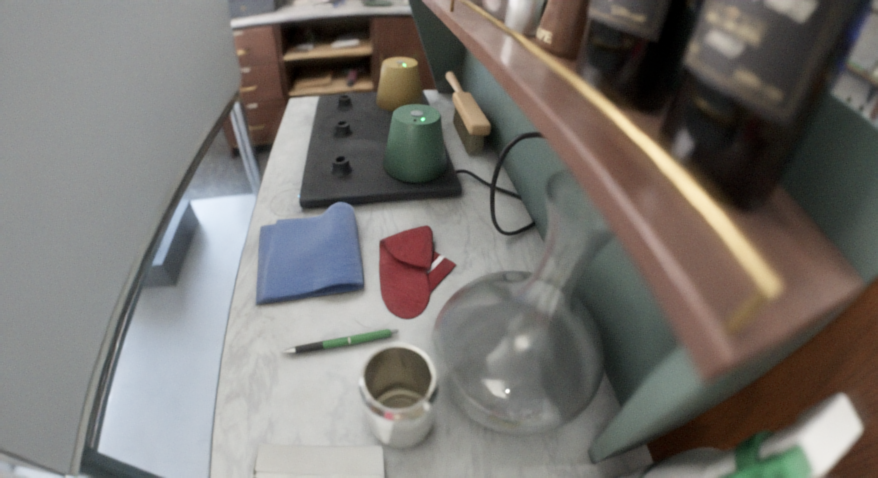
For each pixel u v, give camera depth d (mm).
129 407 835
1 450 188
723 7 104
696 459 191
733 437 351
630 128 134
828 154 132
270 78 1875
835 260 123
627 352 351
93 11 375
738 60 106
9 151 255
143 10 526
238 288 444
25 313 276
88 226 428
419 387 348
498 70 255
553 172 490
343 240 482
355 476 299
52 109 328
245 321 410
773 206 150
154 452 761
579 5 244
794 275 113
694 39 131
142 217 596
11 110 249
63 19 311
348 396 359
